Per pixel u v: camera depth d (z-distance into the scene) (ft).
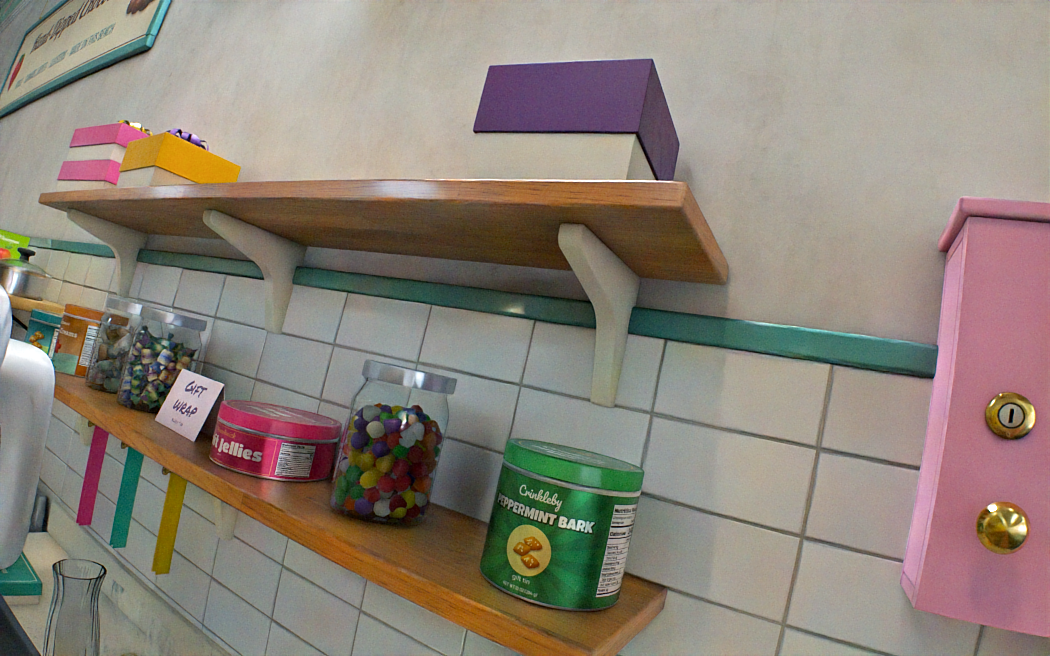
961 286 1.254
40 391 1.726
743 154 1.863
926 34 1.655
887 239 1.606
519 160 1.556
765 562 1.558
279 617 2.349
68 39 5.844
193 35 4.033
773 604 1.524
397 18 2.860
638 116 1.433
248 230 2.476
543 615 1.264
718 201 1.870
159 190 2.358
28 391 1.685
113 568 2.995
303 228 2.334
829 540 1.495
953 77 1.595
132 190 2.500
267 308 2.668
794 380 1.627
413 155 2.575
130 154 2.847
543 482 1.365
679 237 1.417
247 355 2.796
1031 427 1.106
